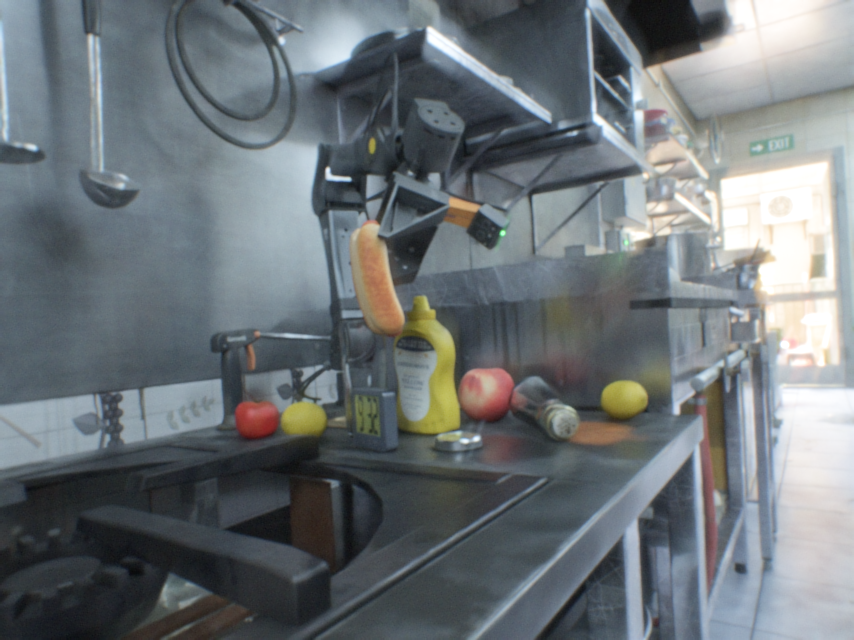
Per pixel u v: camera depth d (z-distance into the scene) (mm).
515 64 1708
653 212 3812
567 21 1616
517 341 1037
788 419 3835
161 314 957
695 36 2642
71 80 855
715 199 5163
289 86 1111
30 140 807
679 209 3755
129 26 933
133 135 931
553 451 657
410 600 316
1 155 713
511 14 1709
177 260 986
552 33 1642
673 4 2688
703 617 803
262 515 1006
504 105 1511
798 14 3756
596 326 957
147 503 926
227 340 959
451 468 595
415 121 699
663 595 913
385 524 444
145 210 942
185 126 1010
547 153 1714
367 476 595
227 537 344
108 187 771
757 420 1651
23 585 440
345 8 1379
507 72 1723
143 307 932
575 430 701
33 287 802
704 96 5099
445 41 1162
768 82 4852
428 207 659
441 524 428
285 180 1198
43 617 390
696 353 1082
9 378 773
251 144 1015
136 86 938
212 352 958
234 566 315
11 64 792
